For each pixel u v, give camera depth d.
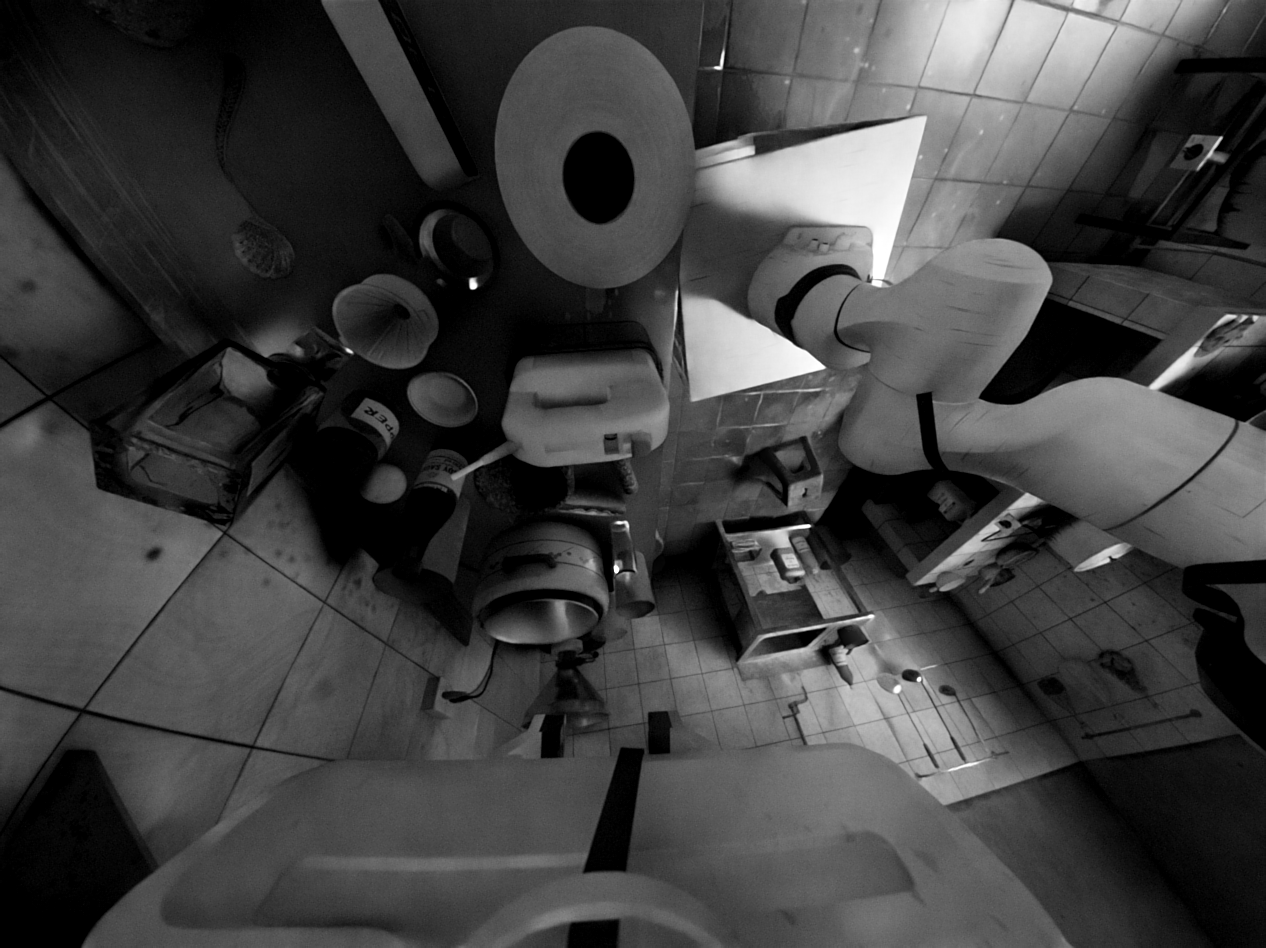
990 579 1.786
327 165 0.326
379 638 0.660
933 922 0.058
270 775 0.412
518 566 0.653
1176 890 1.301
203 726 0.347
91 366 0.285
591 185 0.373
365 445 0.444
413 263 0.369
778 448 1.867
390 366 0.412
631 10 0.287
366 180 0.340
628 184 0.225
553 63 0.165
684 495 2.038
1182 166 0.928
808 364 0.713
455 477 0.324
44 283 0.254
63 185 0.250
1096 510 0.251
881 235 0.552
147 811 0.286
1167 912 1.254
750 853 0.078
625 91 0.176
